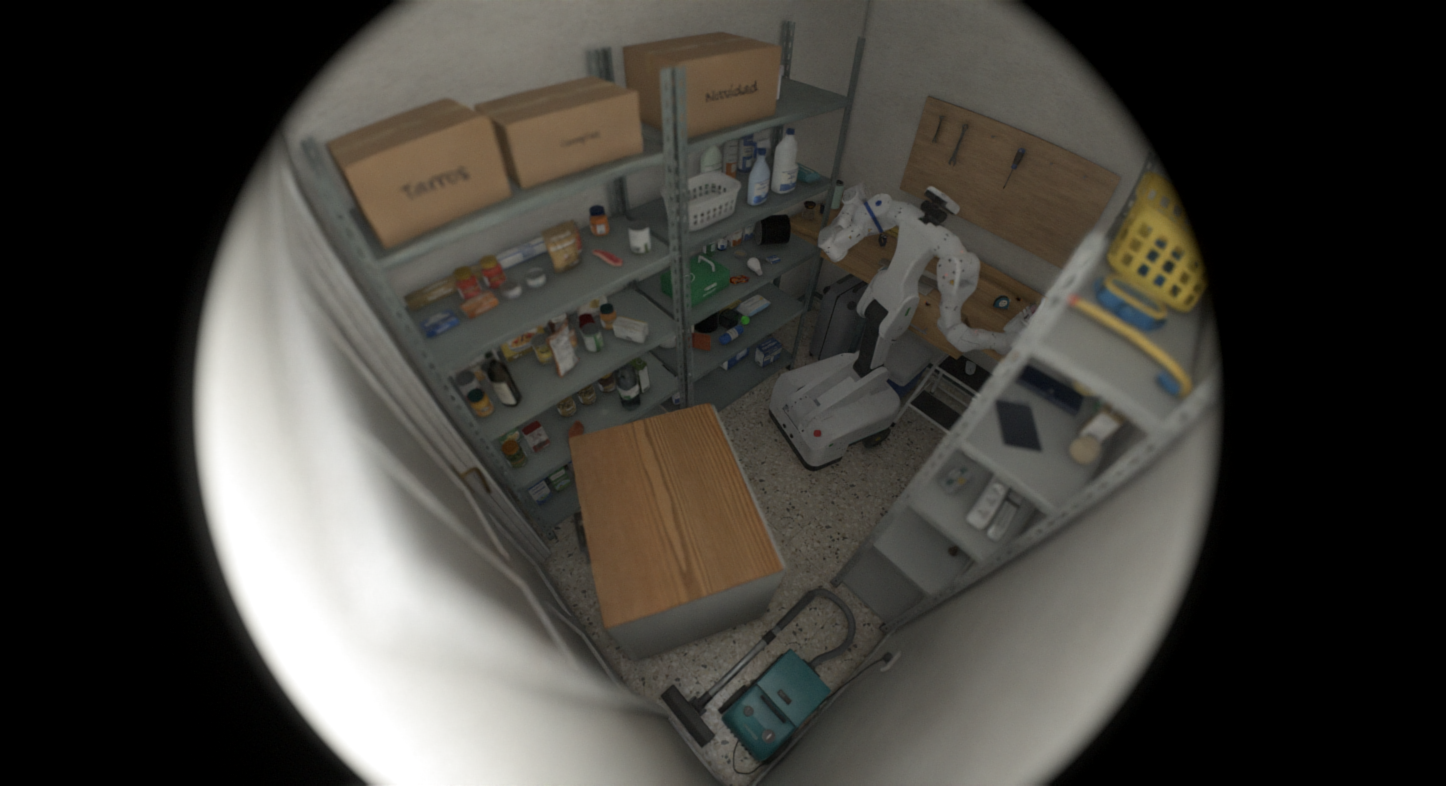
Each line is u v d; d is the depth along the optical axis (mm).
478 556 944
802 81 2058
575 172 1259
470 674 254
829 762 1118
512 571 1165
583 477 1686
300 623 131
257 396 202
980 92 1867
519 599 1065
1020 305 2198
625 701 774
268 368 237
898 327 2035
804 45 1916
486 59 1178
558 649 1086
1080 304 892
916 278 1896
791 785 1212
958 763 576
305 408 257
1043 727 466
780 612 2113
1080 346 830
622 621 1368
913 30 1915
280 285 341
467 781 160
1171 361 783
